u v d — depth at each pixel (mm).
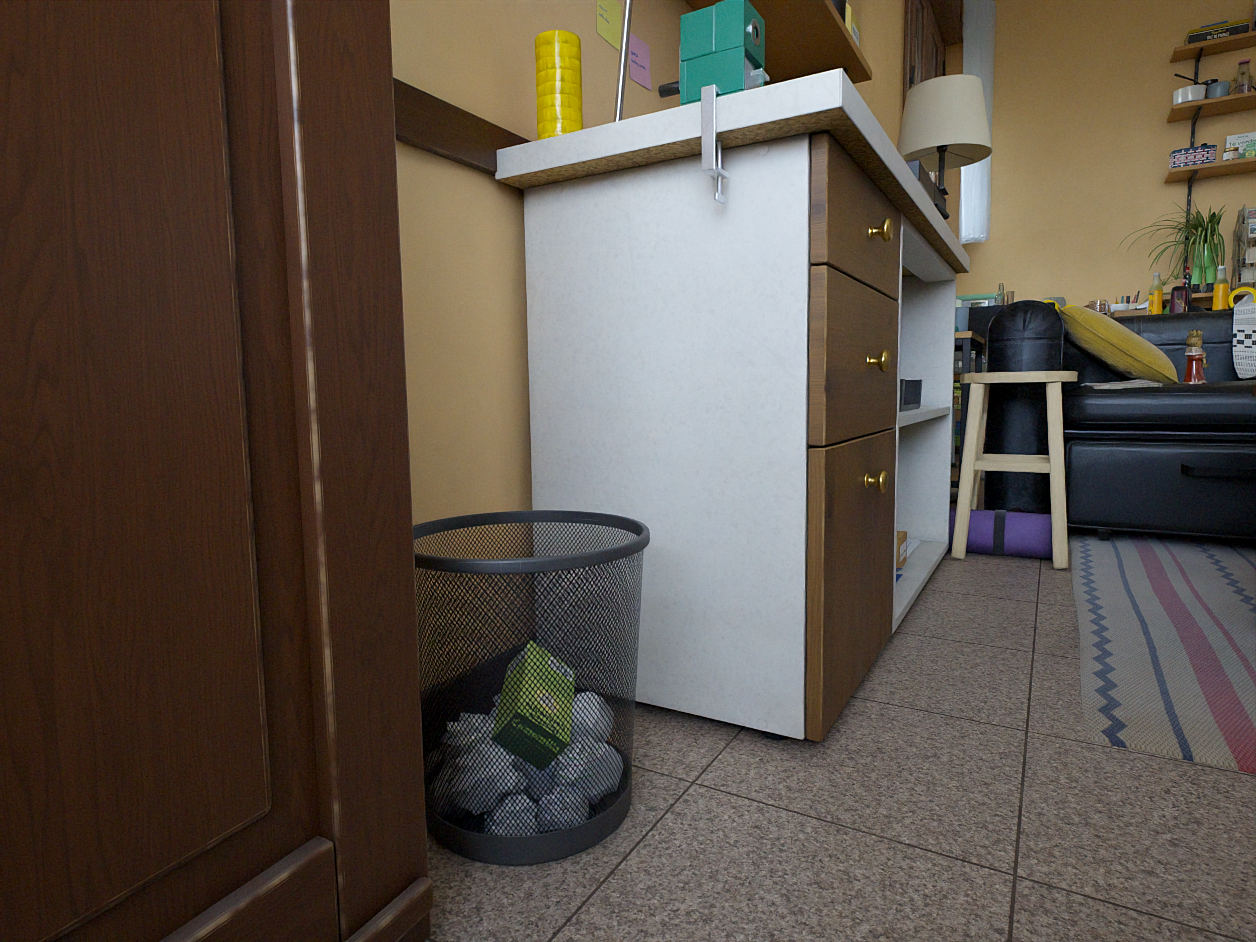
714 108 771
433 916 600
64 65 333
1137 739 868
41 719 332
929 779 796
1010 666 1112
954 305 1769
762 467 842
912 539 1844
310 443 454
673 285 879
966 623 1317
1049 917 587
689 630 911
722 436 865
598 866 659
